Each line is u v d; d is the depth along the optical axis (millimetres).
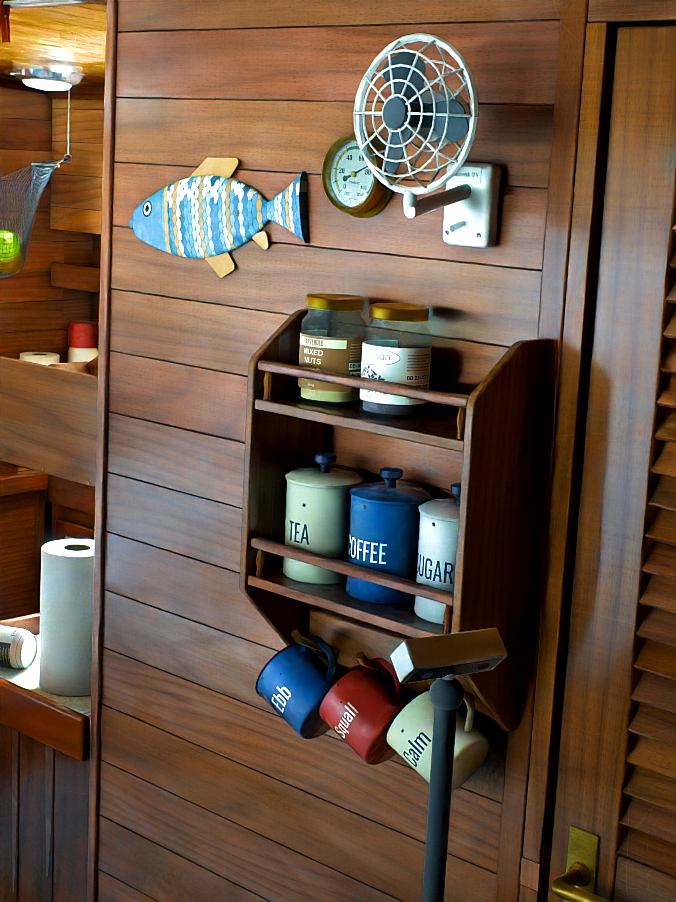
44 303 4649
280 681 1897
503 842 1797
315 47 1887
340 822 1993
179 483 2142
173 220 2073
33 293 4614
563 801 1747
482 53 1717
